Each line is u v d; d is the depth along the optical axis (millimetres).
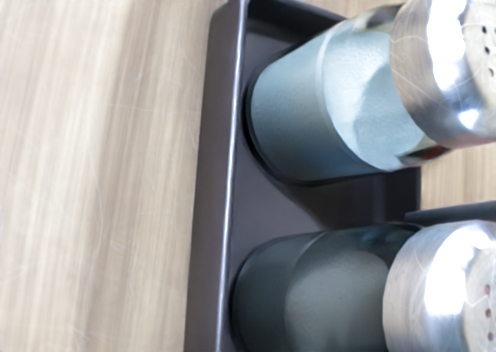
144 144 206
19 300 180
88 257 192
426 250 151
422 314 143
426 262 148
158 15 213
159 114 210
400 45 162
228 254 191
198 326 195
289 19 225
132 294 198
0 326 176
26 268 182
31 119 188
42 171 188
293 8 217
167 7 215
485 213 204
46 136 190
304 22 226
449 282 144
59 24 195
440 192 271
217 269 191
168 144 210
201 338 192
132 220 201
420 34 156
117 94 203
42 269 185
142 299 199
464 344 142
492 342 146
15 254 181
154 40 212
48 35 193
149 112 208
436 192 270
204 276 196
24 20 190
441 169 273
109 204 198
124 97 204
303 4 217
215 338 186
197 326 195
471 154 284
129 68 206
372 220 244
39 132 189
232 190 194
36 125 189
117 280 196
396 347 151
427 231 160
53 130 191
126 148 203
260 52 228
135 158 204
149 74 209
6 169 182
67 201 191
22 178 185
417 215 229
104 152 199
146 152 206
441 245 149
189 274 204
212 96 209
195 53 219
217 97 206
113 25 205
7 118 184
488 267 148
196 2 221
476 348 143
